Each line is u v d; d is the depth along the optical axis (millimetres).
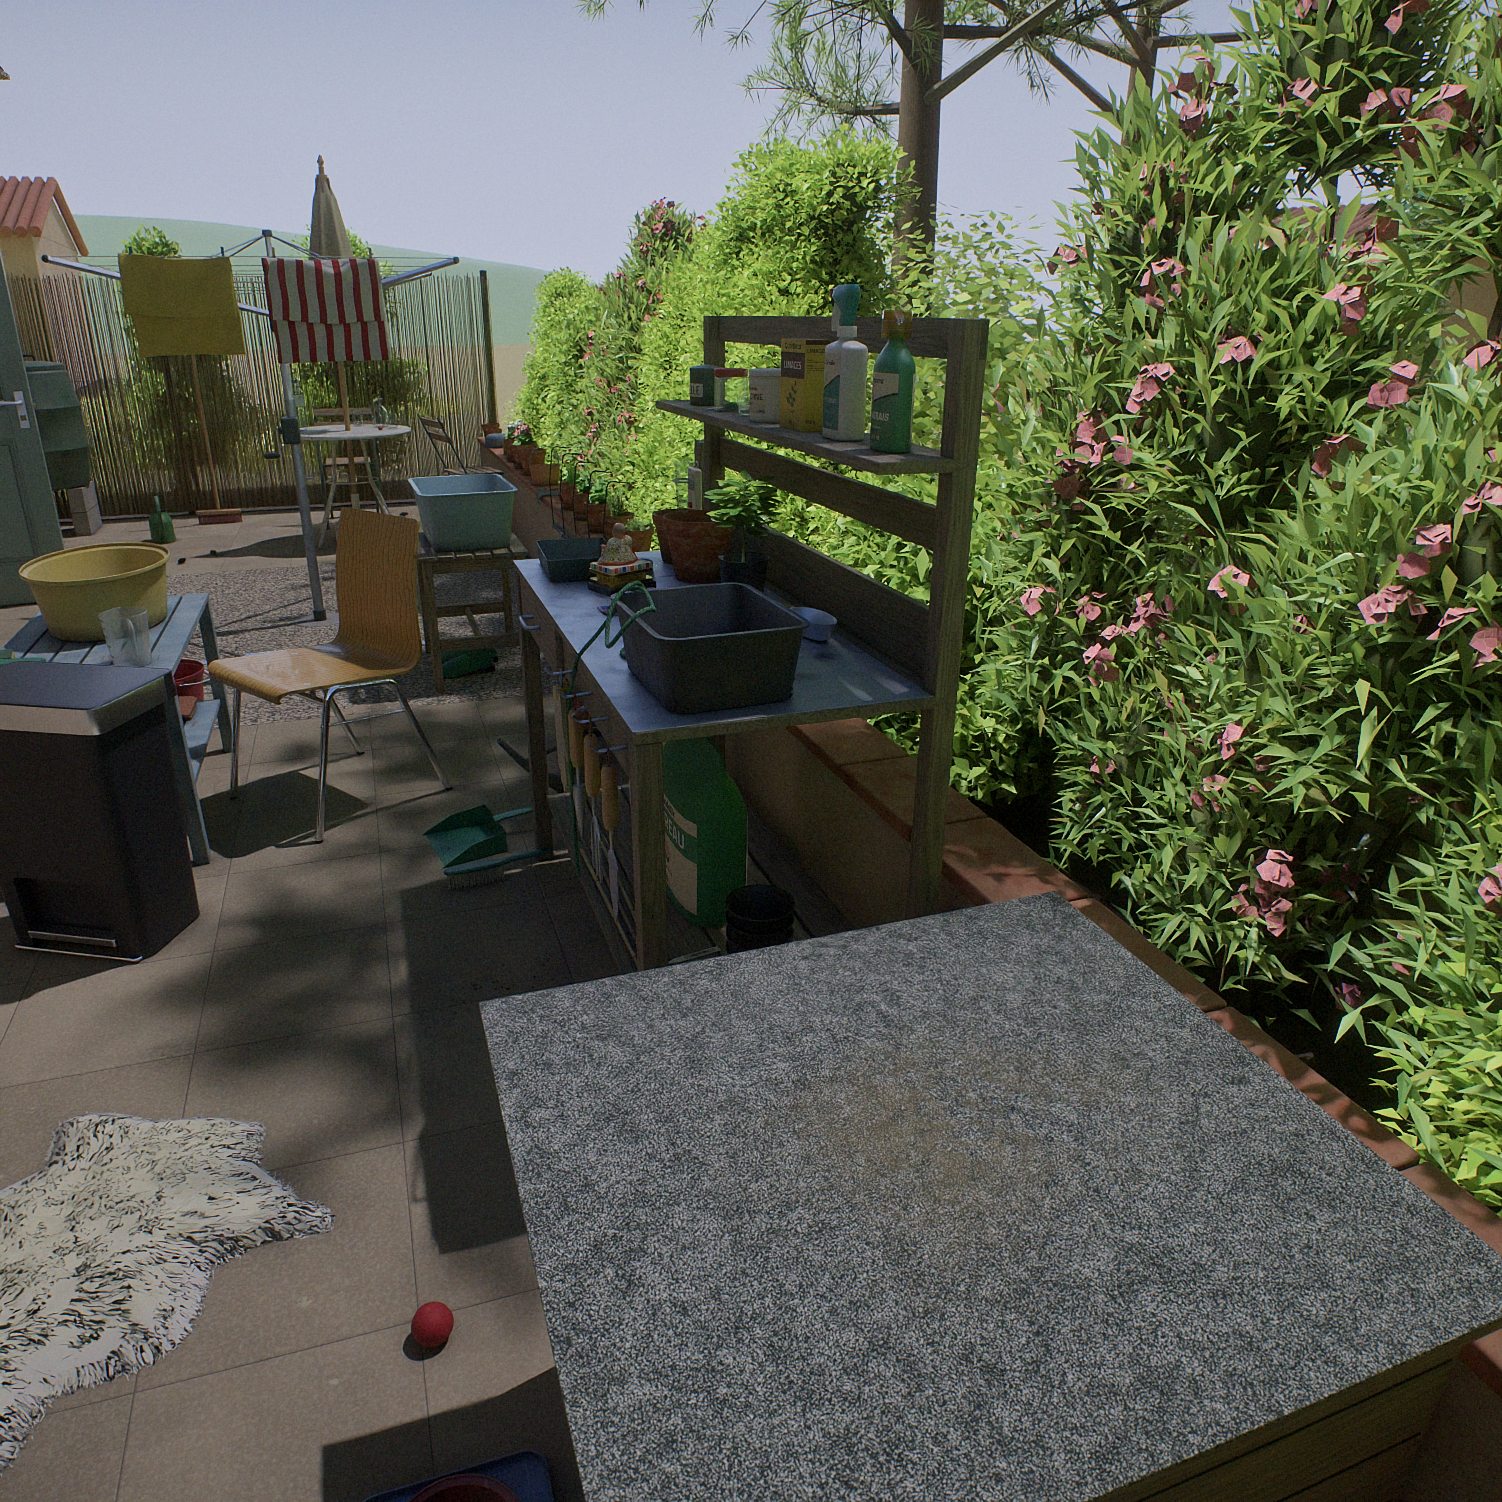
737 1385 832
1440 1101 1445
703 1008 1294
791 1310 897
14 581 5422
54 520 5404
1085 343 2157
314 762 3562
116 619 2942
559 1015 1278
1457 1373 1037
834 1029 1258
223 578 6032
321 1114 1993
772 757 2771
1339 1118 1296
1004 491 2376
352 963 2462
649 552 2748
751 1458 776
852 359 1735
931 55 6362
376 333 4193
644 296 5664
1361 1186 1026
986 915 1501
